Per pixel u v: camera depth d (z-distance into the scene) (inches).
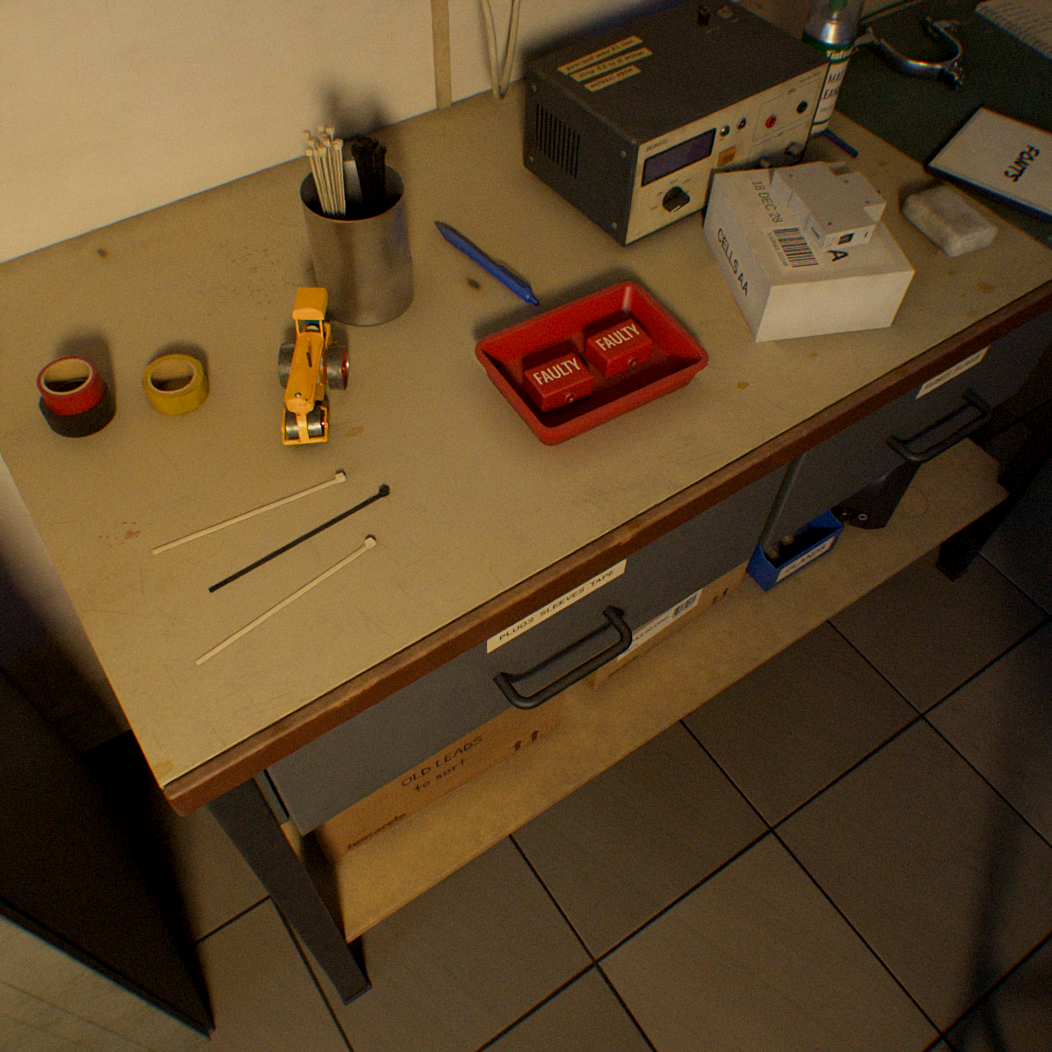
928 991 52.25
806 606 54.88
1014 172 35.87
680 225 34.63
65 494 27.23
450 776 46.38
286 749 23.64
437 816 47.59
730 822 57.57
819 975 52.66
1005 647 64.72
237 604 25.17
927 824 57.61
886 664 63.88
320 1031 50.88
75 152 31.98
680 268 33.24
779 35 34.12
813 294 29.75
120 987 36.81
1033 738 60.89
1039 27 42.42
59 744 50.26
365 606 25.17
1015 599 66.95
